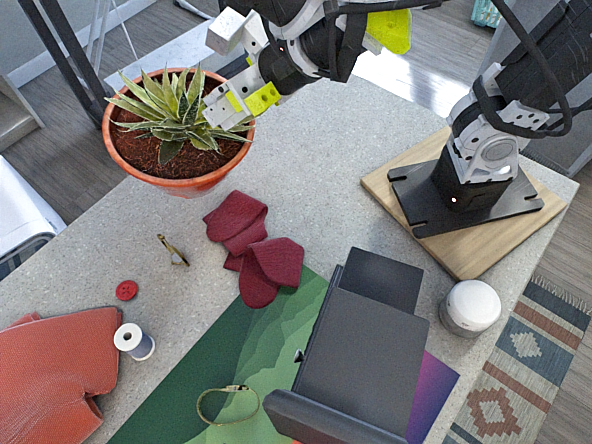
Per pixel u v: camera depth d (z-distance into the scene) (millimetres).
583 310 1497
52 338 552
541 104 457
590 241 1643
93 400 521
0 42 2000
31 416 482
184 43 1932
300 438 440
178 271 613
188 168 542
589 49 399
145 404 518
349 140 737
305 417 296
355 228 644
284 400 304
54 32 2175
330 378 329
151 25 2418
